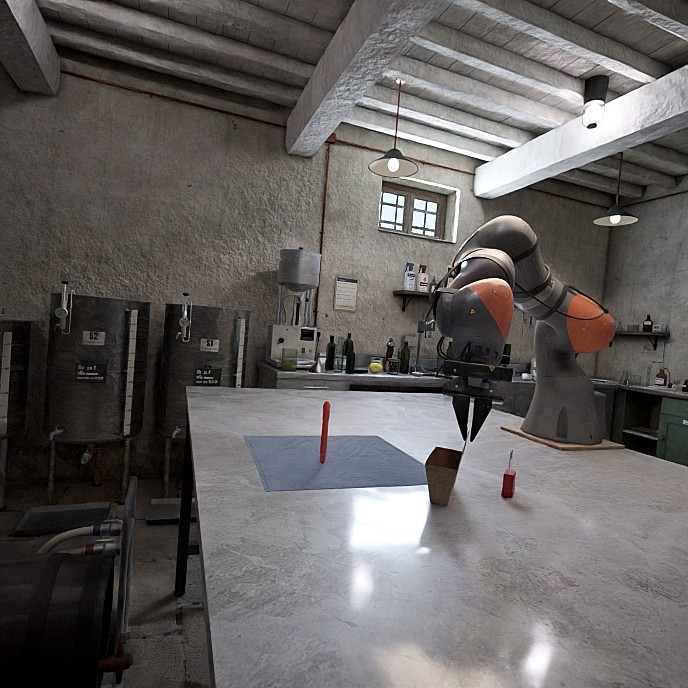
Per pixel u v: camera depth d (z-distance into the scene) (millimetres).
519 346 4393
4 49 2352
